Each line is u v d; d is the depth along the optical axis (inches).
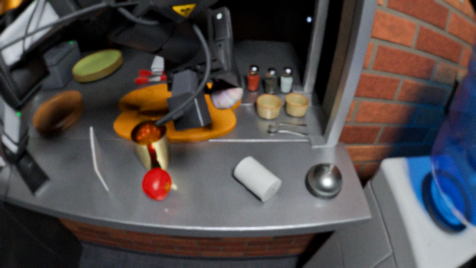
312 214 17.87
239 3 227.64
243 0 241.58
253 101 29.02
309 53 27.78
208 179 20.50
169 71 12.07
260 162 21.98
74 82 33.73
